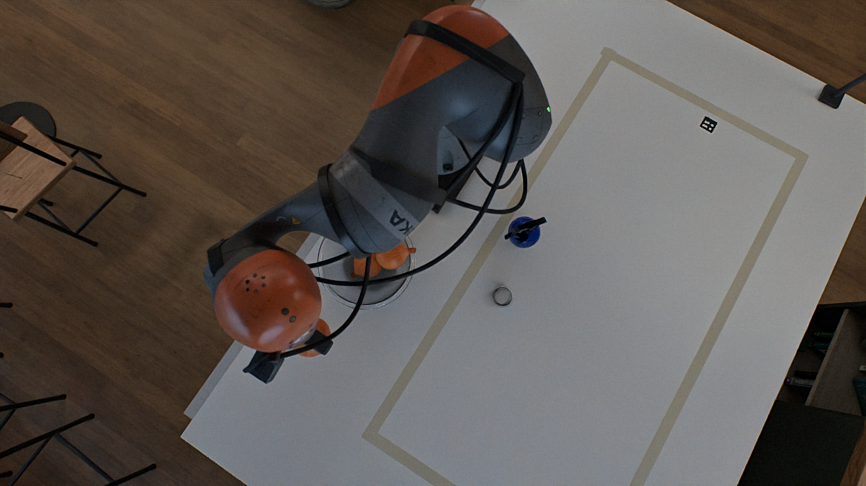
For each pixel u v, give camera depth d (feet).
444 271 4.176
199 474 6.510
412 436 3.875
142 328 6.935
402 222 1.813
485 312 4.101
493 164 4.400
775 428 4.985
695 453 3.863
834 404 4.891
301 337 1.916
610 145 4.451
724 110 4.538
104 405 6.697
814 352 5.812
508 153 1.857
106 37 7.984
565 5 4.781
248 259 1.829
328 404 3.925
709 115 4.527
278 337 1.742
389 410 3.917
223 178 7.451
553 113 4.519
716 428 3.907
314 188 1.821
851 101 4.571
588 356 4.026
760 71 4.634
